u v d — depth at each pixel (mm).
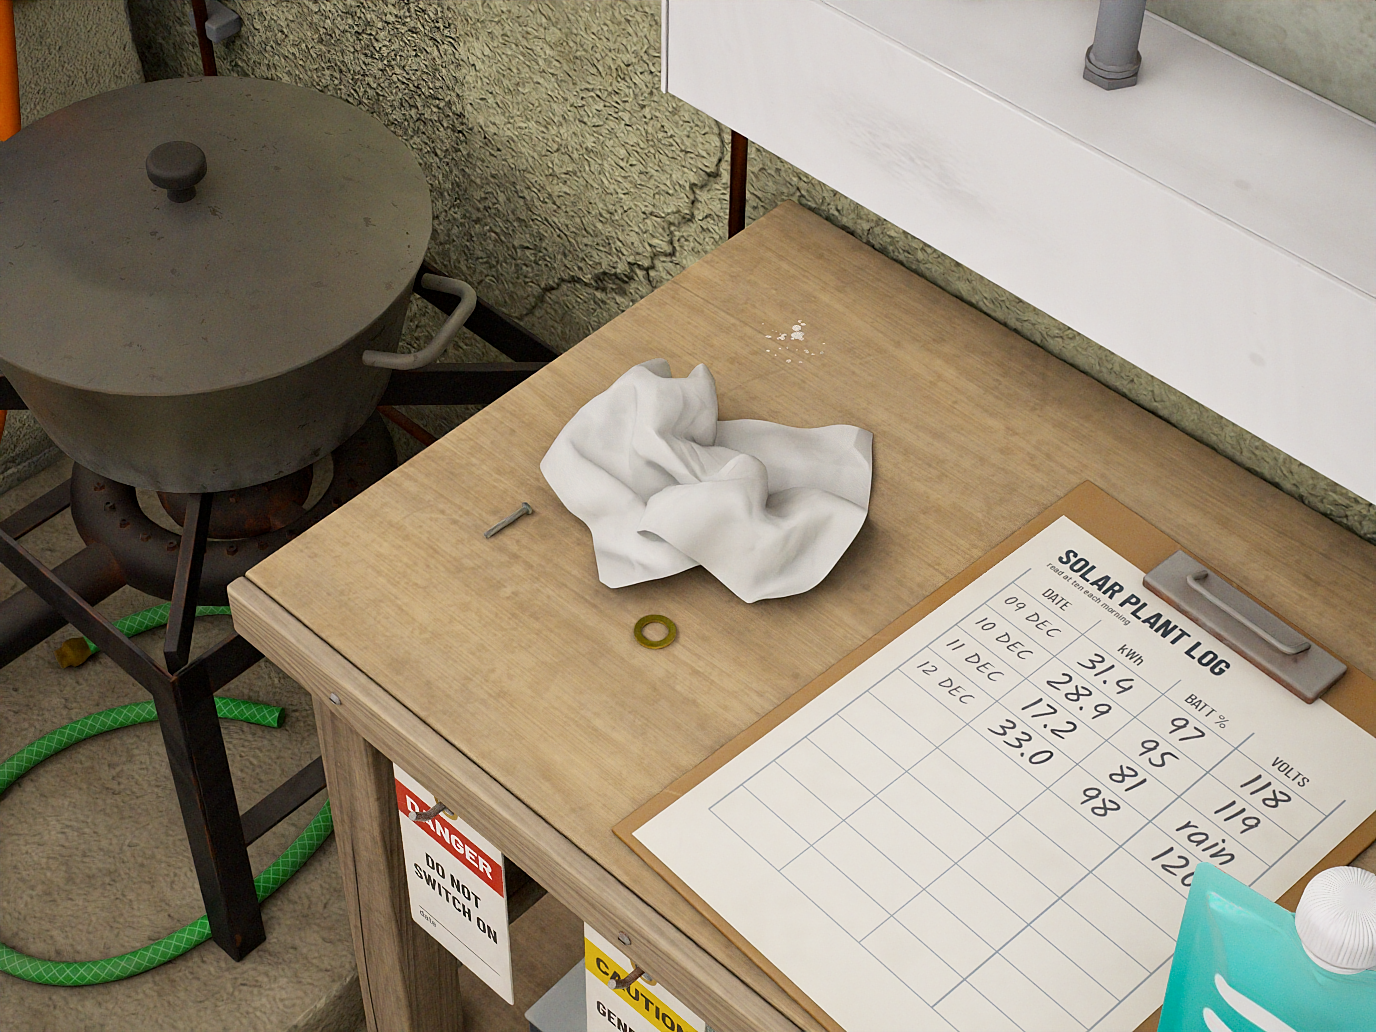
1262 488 1174
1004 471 1181
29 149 1407
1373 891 778
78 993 1501
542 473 1178
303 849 1560
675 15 1126
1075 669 1088
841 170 1101
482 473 1177
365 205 1369
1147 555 1138
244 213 1349
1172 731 1064
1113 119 994
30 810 1597
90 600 1460
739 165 1310
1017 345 1245
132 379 1280
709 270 1284
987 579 1126
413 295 1719
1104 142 984
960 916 995
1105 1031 958
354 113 1443
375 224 1361
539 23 1421
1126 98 1004
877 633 1103
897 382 1225
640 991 1060
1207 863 818
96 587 1460
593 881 1010
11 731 1644
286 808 1471
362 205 1368
